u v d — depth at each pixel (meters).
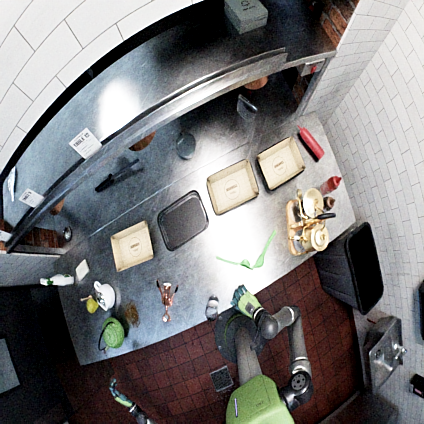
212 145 1.132
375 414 1.081
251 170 1.052
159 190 1.112
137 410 0.801
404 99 0.647
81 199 1.126
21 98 0.243
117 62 0.666
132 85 0.646
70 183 0.612
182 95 0.592
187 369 1.866
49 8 0.165
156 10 0.308
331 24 0.612
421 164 0.647
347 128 1.239
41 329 1.115
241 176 1.102
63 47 0.246
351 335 1.829
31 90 0.253
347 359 1.793
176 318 1.029
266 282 1.037
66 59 0.271
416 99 0.561
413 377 0.756
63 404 0.945
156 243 1.079
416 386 0.638
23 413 0.502
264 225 1.072
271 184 1.092
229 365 1.860
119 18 0.279
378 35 0.584
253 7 0.611
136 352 1.896
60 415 0.845
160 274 1.059
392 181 0.926
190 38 0.663
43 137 0.647
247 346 1.377
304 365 0.726
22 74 0.209
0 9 0.075
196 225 1.080
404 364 0.904
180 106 0.627
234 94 1.168
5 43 0.130
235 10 0.610
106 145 0.586
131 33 0.323
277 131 1.132
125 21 0.292
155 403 1.815
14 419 0.384
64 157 0.627
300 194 0.877
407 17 0.399
